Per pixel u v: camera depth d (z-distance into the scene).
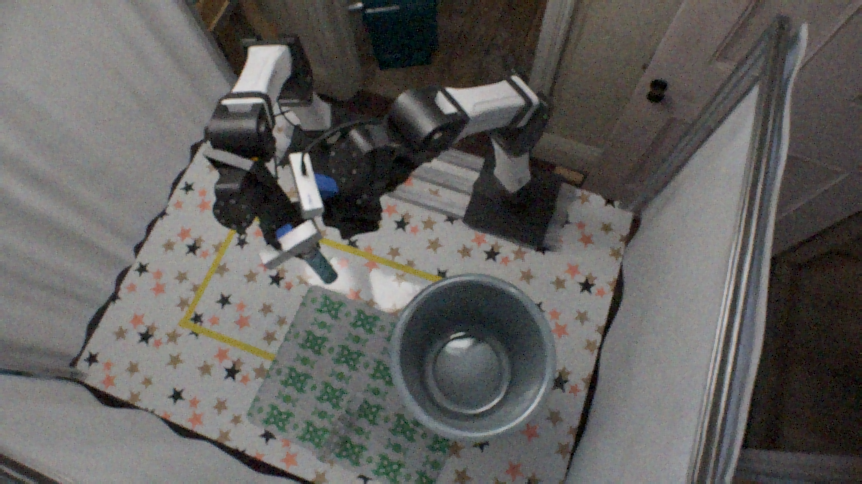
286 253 0.734
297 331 1.181
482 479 1.067
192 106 1.300
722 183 0.766
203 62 1.287
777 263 2.068
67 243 1.065
